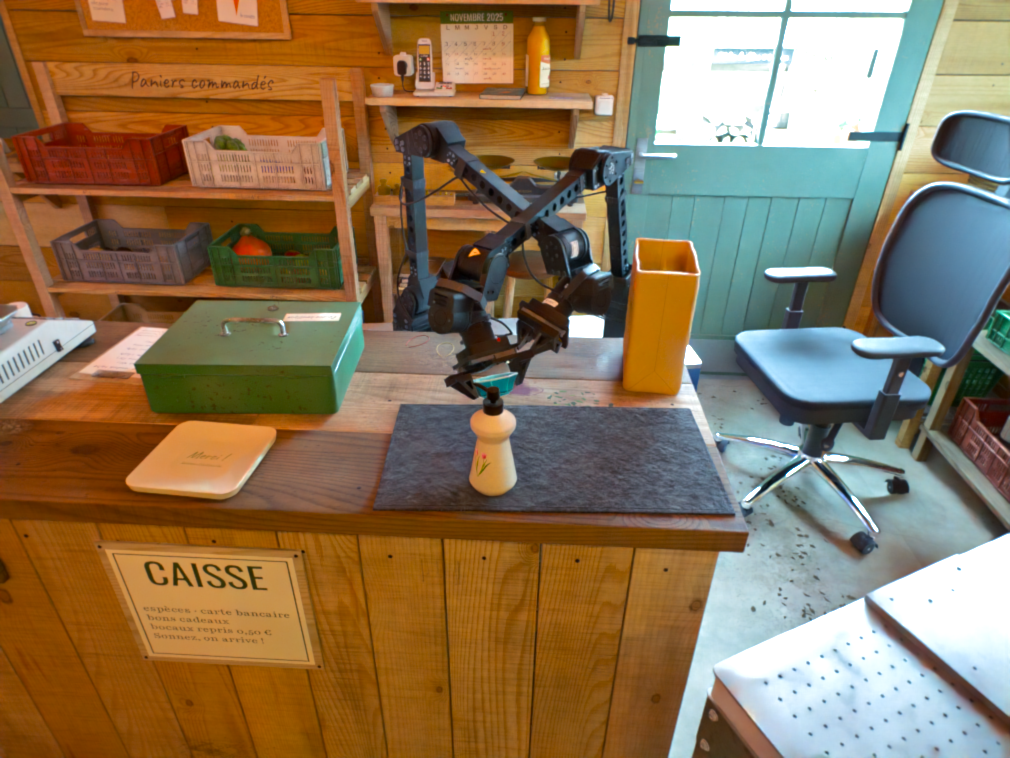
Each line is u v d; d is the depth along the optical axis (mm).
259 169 2365
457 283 1092
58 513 1006
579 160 1314
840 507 2337
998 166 1792
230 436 1128
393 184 2745
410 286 1585
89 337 1437
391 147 2669
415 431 1151
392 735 1305
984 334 2290
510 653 1154
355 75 2492
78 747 1393
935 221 2067
